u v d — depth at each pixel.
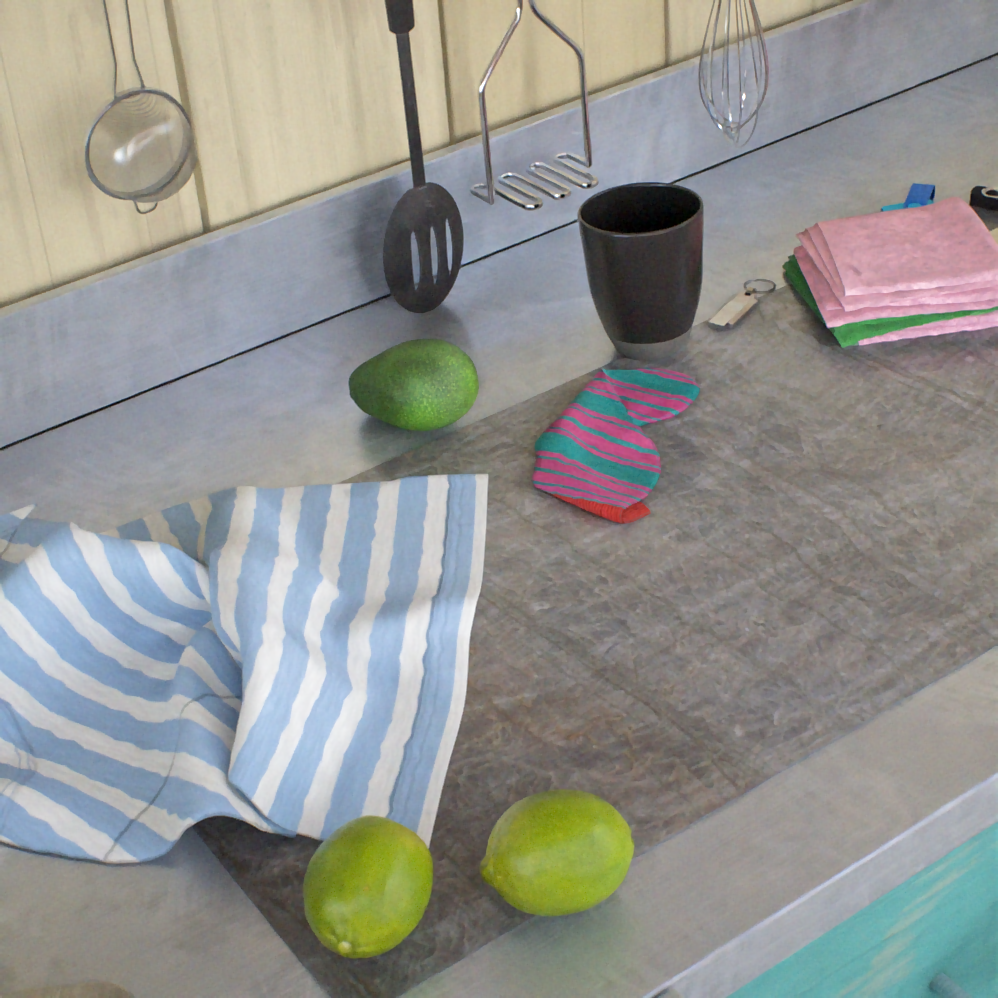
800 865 0.914
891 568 1.091
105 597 1.054
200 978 0.881
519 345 1.316
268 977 0.879
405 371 1.202
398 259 1.316
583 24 1.409
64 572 1.046
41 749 1.009
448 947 0.885
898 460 1.176
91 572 1.048
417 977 0.872
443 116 1.371
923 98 1.595
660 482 1.173
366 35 1.303
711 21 1.481
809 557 1.104
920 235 1.334
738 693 1.014
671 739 0.989
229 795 0.935
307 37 1.277
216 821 0.961
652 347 1.272
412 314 1.360
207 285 1.289
